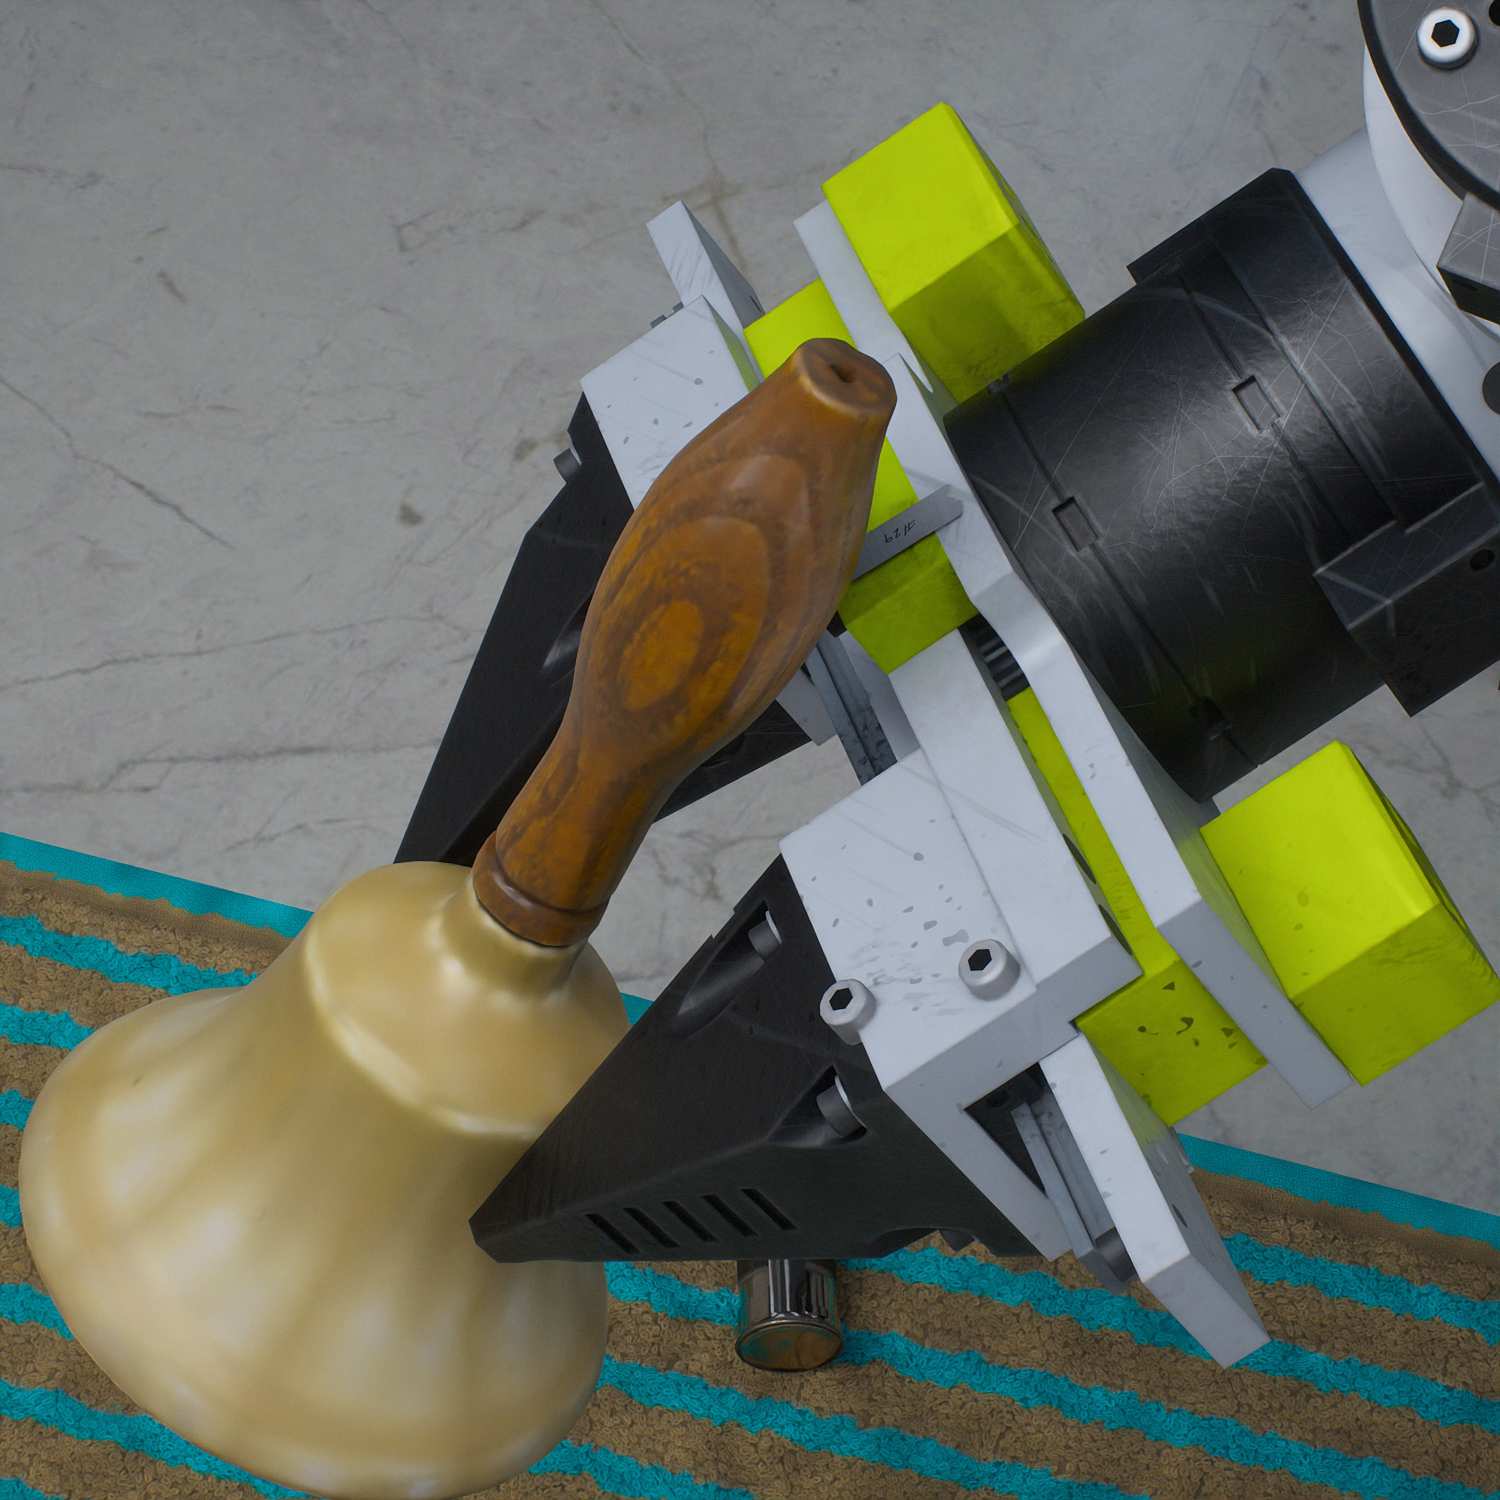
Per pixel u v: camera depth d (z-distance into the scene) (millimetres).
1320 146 1041
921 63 1057
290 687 953
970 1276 865
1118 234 1026
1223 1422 847
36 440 993
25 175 1039
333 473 987
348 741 945
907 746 521
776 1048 498
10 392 1001
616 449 565
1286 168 1037
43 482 986
